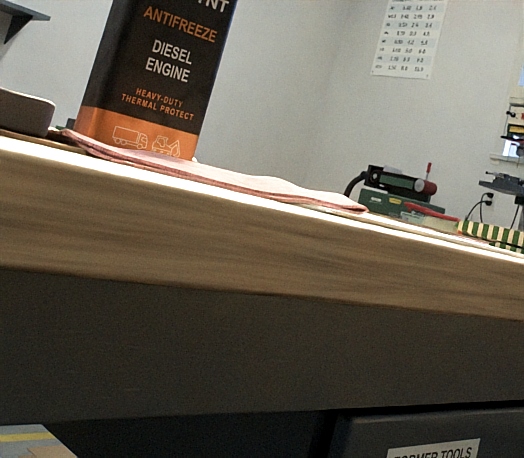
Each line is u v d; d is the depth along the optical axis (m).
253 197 0.415
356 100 4.423
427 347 0.460
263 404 0.364
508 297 0.470
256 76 4.203
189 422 0.497
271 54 4.270
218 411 0.344
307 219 0.336
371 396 0.424
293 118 4.434
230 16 0.761
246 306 0.351
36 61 3.294
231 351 0.347
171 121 0.725
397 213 3.401
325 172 4.428
